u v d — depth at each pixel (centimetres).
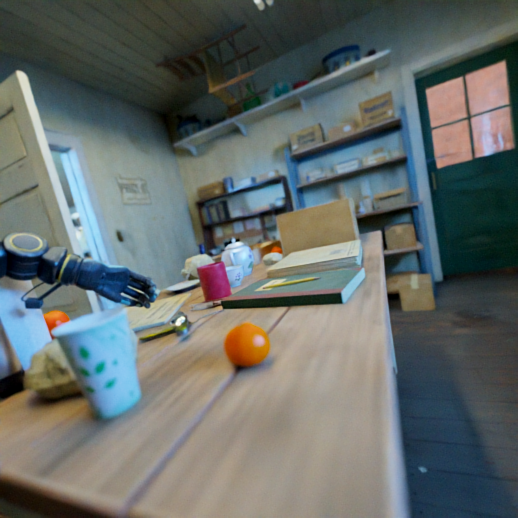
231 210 356.3
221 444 24.2
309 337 41.2
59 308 177.0
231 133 351.7
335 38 287.4
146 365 45.2
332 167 314.5
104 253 268.0
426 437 115.2
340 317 45.9
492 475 94.9
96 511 21.0
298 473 19.7
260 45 282.9
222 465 22.0
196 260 125.0
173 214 366.6
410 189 286.0
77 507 22.0
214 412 28.9
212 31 248.0
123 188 298.2
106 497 21.6
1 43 209.1
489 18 240.8
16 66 224.1
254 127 338.9
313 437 22.6
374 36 274.5
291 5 239.8
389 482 17.6
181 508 19.2
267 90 276.2
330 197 322.1
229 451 23.2
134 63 265.2
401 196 261.7
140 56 257.7
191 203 396.2
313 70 301.4
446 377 147.8
